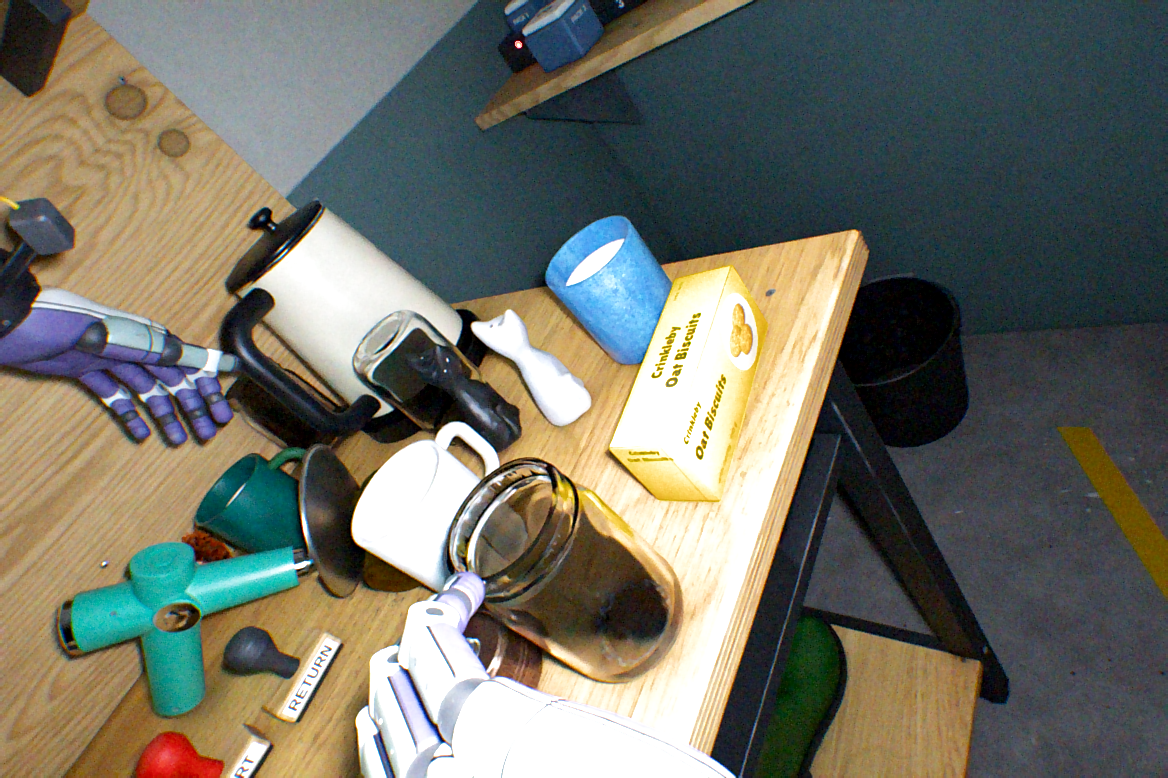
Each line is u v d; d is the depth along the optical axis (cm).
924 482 128.3
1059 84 97.1
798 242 51.1
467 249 116.2
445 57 113.6
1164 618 94.4
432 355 50.6
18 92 61.8
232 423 74.6
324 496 49.5
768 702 46.6
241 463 64.7
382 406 66.1
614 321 49.2
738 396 42.2
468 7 117.4
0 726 60.1
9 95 61.4
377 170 103.8
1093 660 95.9
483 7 119.9
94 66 66.1
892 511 64.2
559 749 12.9
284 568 54.5
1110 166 103.4
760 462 39.3
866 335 144.0
